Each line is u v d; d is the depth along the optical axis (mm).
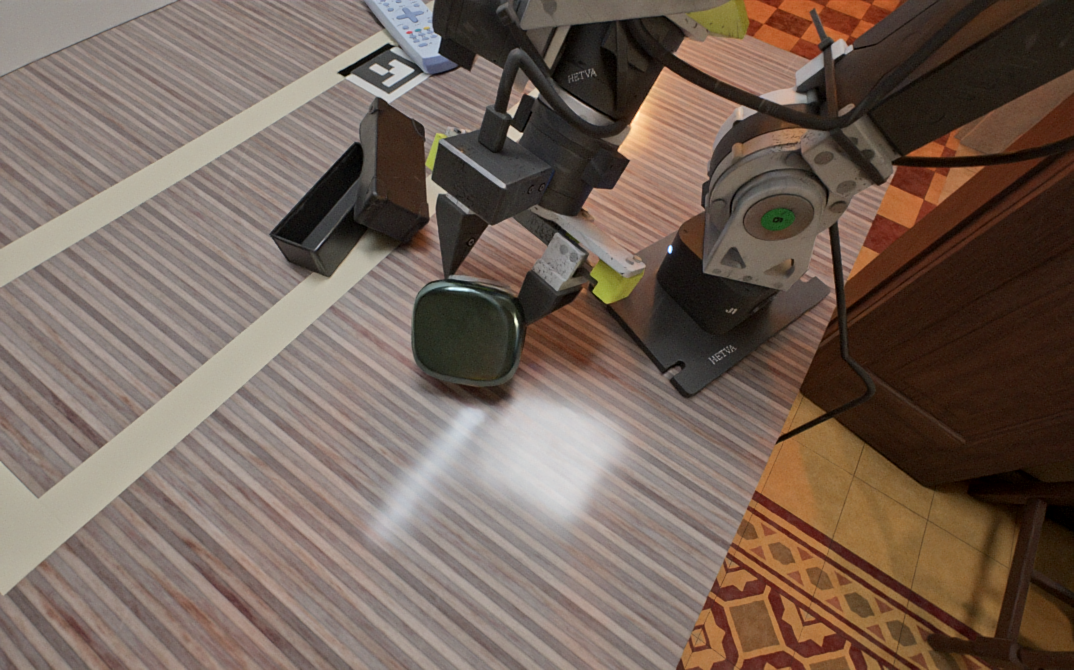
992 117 1800
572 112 208
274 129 455
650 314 370
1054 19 168
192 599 265
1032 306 786
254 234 392
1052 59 179
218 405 319
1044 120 832
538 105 249
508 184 200
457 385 340
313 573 275
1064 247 709
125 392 319
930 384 1007
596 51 223
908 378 1036
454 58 250
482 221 319
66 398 315
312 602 268
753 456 329
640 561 291
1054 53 177
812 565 1094
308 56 514
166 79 478
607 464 319
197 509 287
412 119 422
